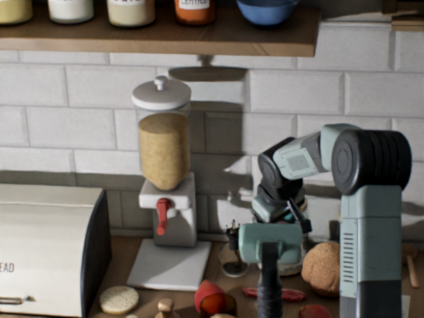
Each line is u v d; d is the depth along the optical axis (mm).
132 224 2773
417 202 2637
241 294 2549
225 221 2731
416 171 2598
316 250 2495
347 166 1704
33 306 2488
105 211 2619
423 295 2521
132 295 2526
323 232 2706
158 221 2681
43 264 2475
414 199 2632
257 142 2622
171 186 2549
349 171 1697
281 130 2599
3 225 2524
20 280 2480
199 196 2713
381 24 2448
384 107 2536
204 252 2684
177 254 2680
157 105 2423
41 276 2473
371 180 1690
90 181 2735
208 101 2592
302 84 2540
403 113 2537
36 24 2424
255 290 2544
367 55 2486
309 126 2584
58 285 2468
